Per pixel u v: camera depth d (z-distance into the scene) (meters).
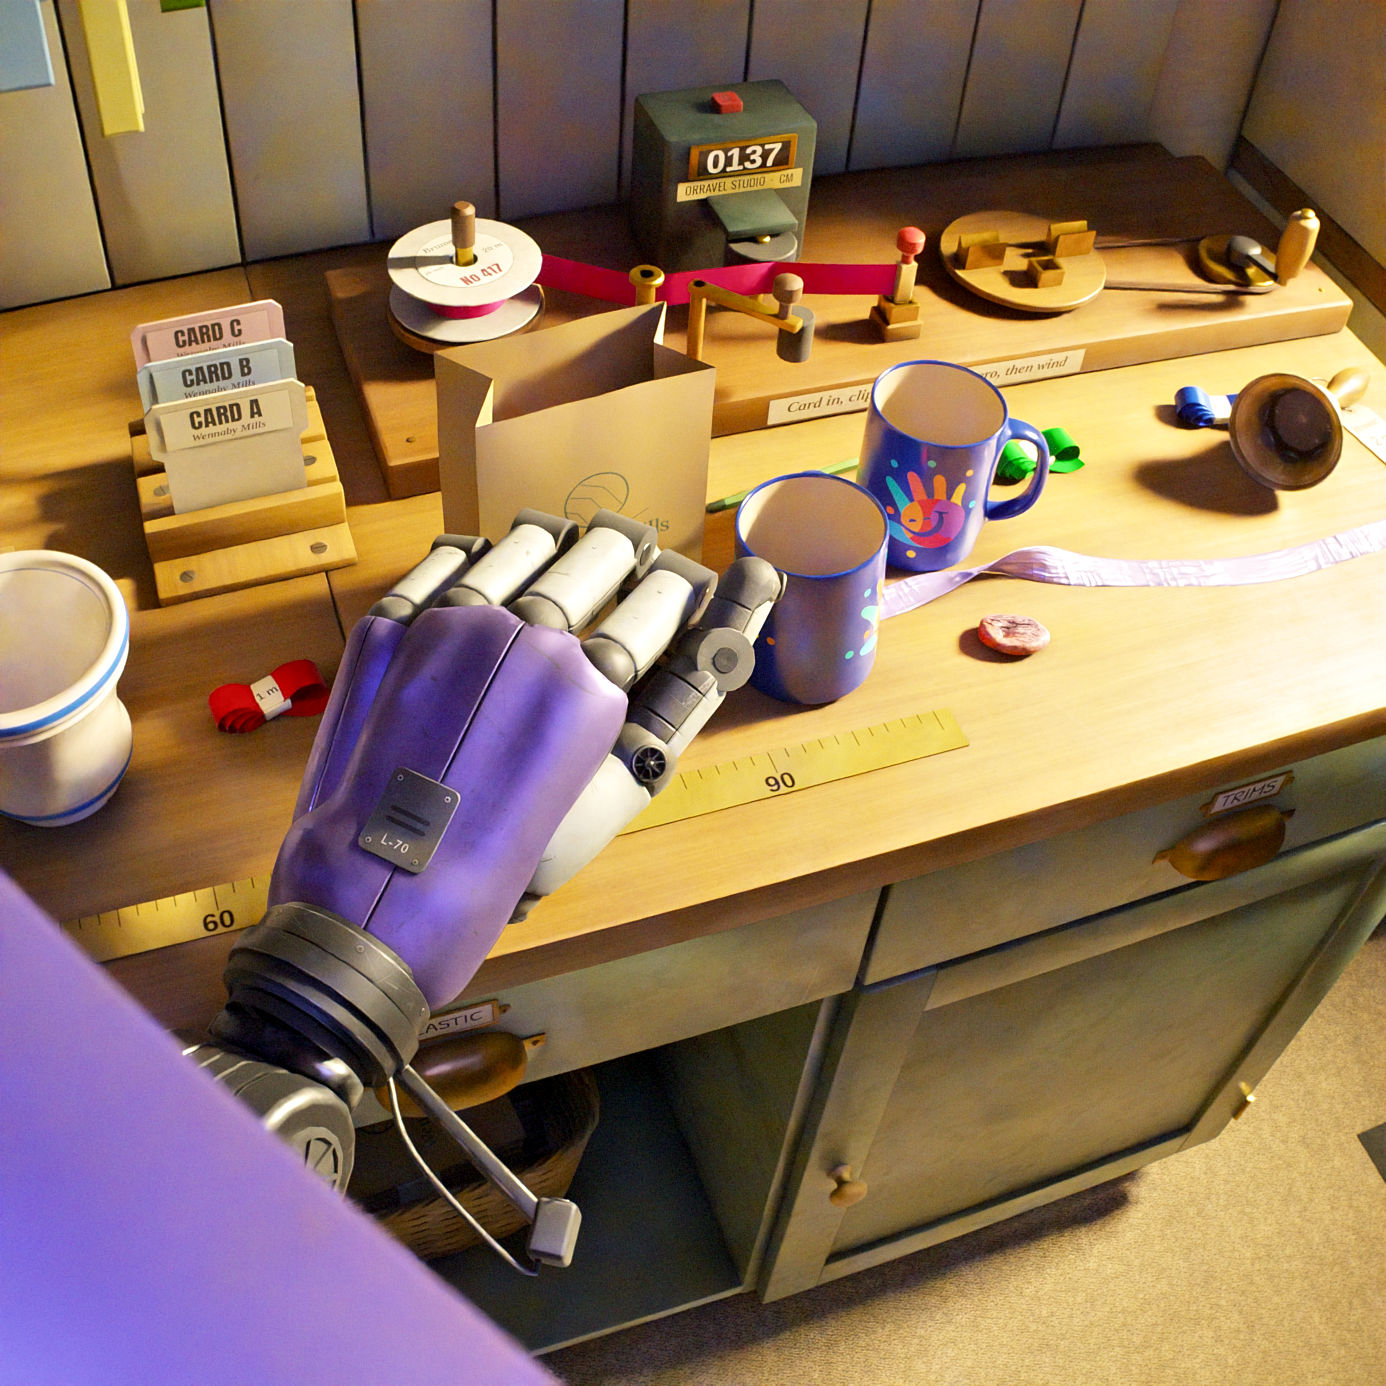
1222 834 0.980
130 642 0.885
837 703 0.884
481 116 1.106
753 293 1.032
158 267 1.105
